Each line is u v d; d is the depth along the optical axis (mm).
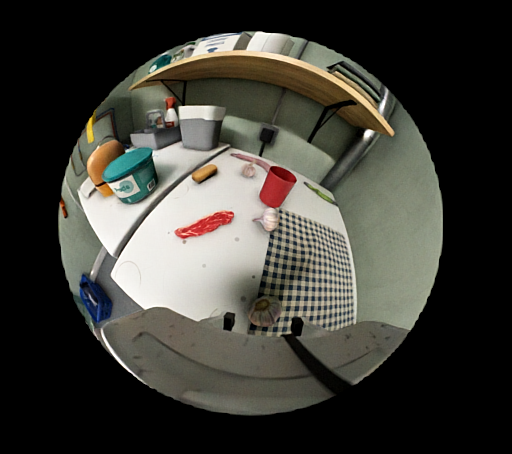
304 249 257
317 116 363
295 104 351
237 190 321
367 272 277
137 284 120
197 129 327
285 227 286
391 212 227
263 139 509
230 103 415
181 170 309
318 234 307
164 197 260
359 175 446
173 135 391
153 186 226
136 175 155
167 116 315
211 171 301
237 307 158
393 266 169
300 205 366
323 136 440
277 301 143
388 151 211
